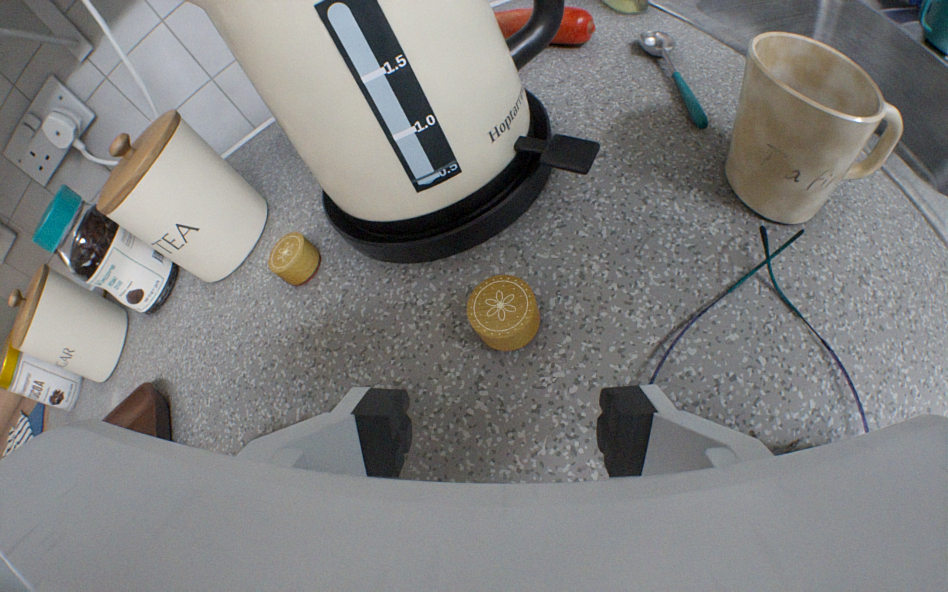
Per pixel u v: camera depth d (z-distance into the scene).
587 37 0.286
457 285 0.227
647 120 0.243
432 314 0.224
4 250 0.278
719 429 0.063
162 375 0.281
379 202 0.205
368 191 0.198
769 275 0.168
